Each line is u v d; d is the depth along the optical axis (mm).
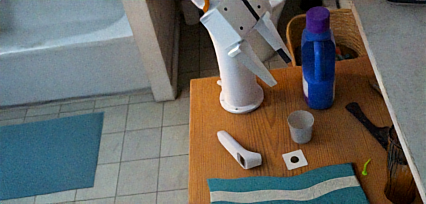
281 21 3108
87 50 2589
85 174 2485
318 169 1212
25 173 2560
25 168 2579
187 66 2951
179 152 2502
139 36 2450
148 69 2604
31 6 3183
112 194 2387
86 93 2808
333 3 2803
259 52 2812
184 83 2851
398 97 741
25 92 2793
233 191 1208
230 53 858
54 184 2475
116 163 2516
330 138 1281
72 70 2684
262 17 900
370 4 904
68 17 3215
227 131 1351
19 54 2584
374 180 1176
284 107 1380
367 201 1133
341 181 1181
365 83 1395
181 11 3314
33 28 3240
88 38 2551
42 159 2605
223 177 1248
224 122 1375
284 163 1248
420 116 710
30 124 2804
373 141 1254
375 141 1253
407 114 716
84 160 2552
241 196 1196
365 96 1362
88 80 2738
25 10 3199
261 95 1411
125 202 2343
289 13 3152
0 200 2467
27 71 2683
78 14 3204
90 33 2580
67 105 2876
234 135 1337
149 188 2377
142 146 2568
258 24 910
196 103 1444
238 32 836
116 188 2408
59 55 2609
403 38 828
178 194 2327
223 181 1230
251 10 869
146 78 2736
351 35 2145
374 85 1372
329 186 1178
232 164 1271
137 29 2420
